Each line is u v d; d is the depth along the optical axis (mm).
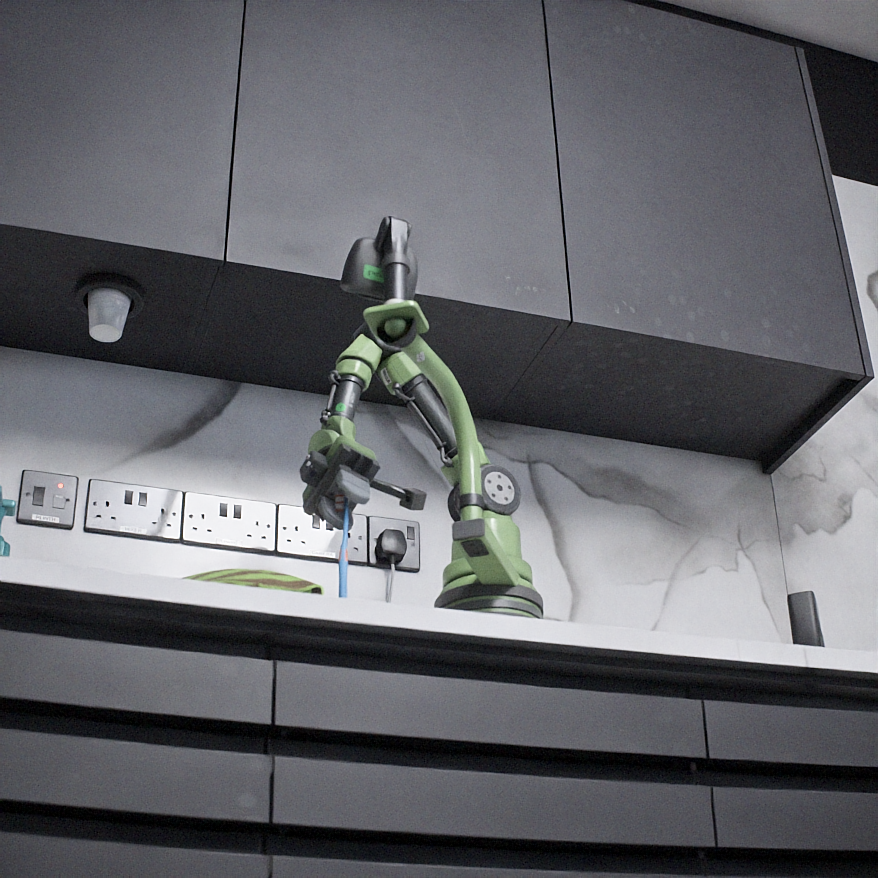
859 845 1641
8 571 1448
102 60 2145
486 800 1521
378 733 1519
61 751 1397
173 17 2233
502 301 2170
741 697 1725
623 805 1570
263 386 2378
